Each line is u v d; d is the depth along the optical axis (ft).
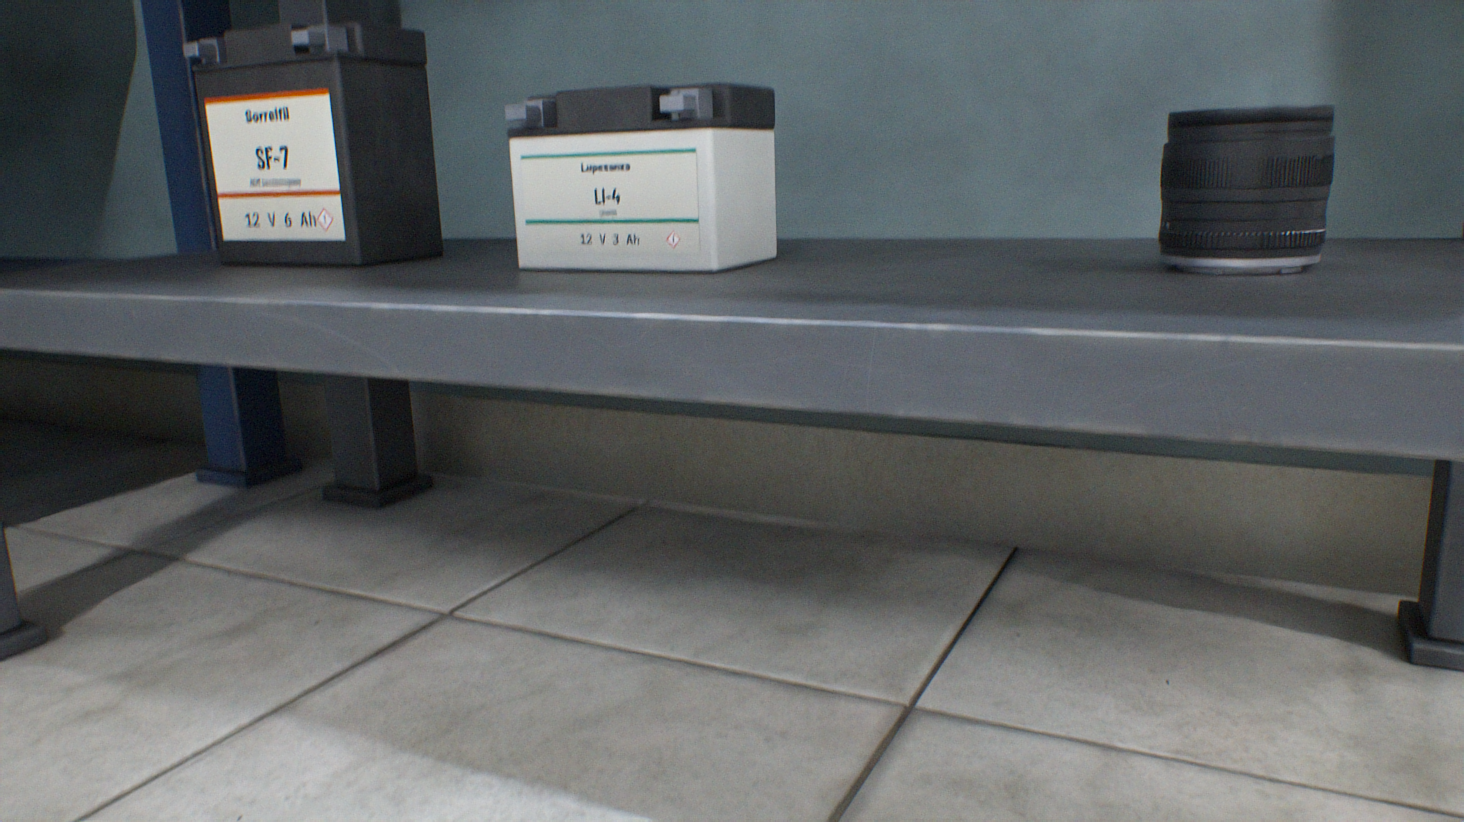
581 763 1.634
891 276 1.492
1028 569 2.339
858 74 2.415
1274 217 1.338
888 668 1.906
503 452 3.109
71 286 1.759
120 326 1.620
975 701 1.780
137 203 3.615
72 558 2.613
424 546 2.613
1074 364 0.998
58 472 3.406
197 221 3.030
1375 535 2.135
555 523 2.751
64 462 3.527
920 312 1.133
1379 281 1.260
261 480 3.194
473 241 2.574
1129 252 1.728
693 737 1.698
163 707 1.853
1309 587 2.194
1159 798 1.497
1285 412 0.927
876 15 2.369
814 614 2.144
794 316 1.135
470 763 1.645
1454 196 1.967
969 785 1.543
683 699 1.820
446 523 2.780
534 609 2.215
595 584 2.337
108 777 1.640
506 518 2.804
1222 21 2.073
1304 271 1.385
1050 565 2.358
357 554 2.573
